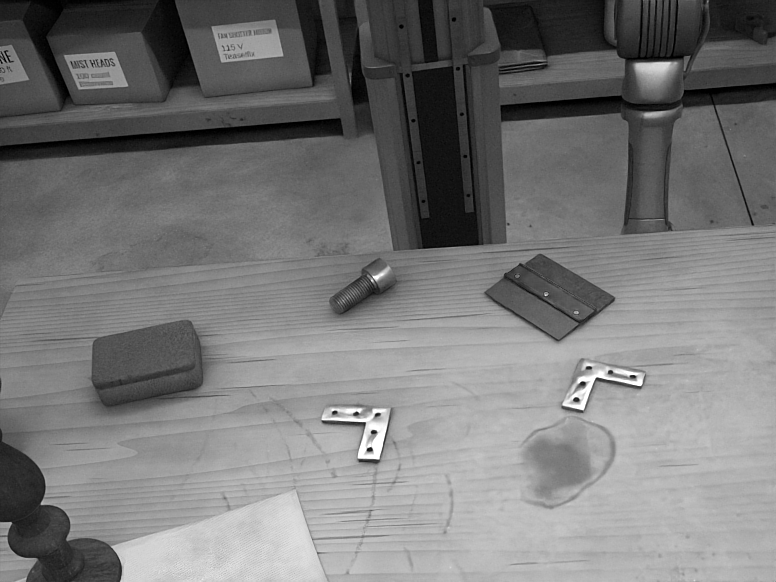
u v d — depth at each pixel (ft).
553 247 3.285
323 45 9.151
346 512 2.660
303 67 8.554
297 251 7.866
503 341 3.023
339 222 8.057
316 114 8.635
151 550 2.632
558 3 9.252
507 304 3.108
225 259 7.885
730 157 8.181
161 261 7.944
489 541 2.558
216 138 9.025
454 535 2.580
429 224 4.334
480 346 3.018
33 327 3.266
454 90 3.850
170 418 2.943
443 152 4.060
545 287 3.126
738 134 8.329
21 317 3.305
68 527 2.406
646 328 3.002
